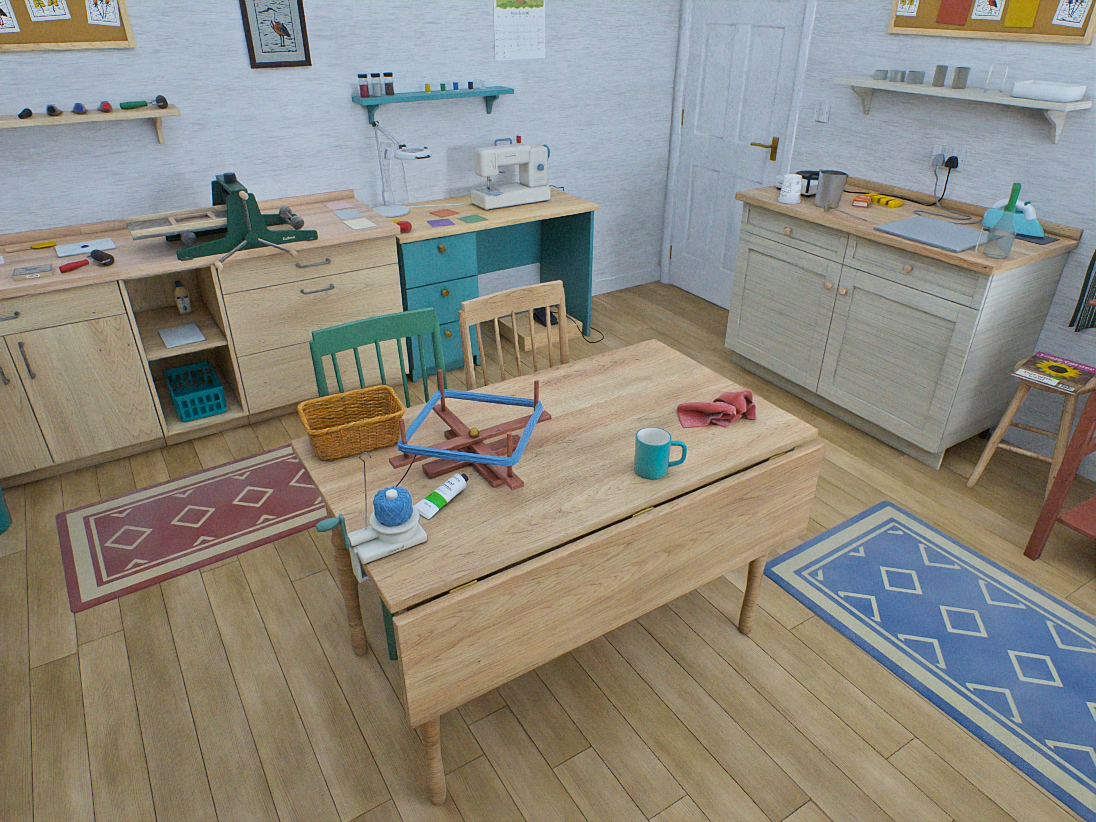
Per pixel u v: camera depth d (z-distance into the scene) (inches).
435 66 142.85
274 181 136.14
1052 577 98.83
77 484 116.67
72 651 87.55
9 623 91.35
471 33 143.84
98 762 75.10
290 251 117.14
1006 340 113.86
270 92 129.58
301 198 139.22
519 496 65.68
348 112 137.92
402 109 142.98
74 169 119.24
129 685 83.33
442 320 142.96
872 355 122.75
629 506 64.53
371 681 83.88
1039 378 105.73
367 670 85.22
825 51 138.62
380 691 82.70
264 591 96.25
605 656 87.07
